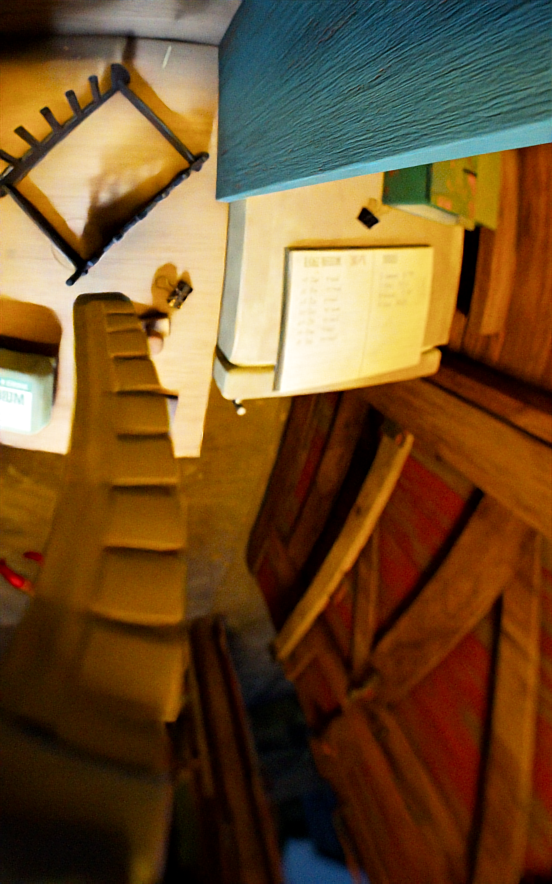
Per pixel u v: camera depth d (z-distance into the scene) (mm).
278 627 811
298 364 387
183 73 368
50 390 350
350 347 388
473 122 64
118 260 383
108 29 348
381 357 392
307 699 470
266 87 228
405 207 363
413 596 383
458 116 70
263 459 1325
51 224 377
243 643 1521
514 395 295
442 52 71
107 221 379
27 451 1281
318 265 377
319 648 544
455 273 404
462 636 231
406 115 93
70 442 56
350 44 122
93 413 62
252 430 1307
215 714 752
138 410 62
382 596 464
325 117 151
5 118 365
